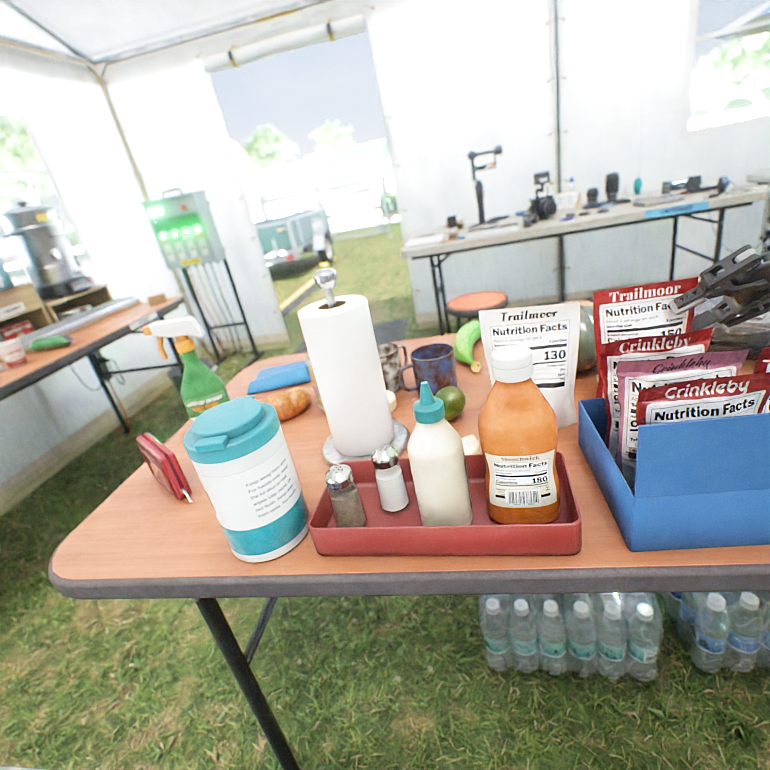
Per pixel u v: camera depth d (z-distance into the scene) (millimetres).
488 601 1040
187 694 1186
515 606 1015
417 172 3076
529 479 478
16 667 1362
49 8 2637
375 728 1031
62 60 2797
